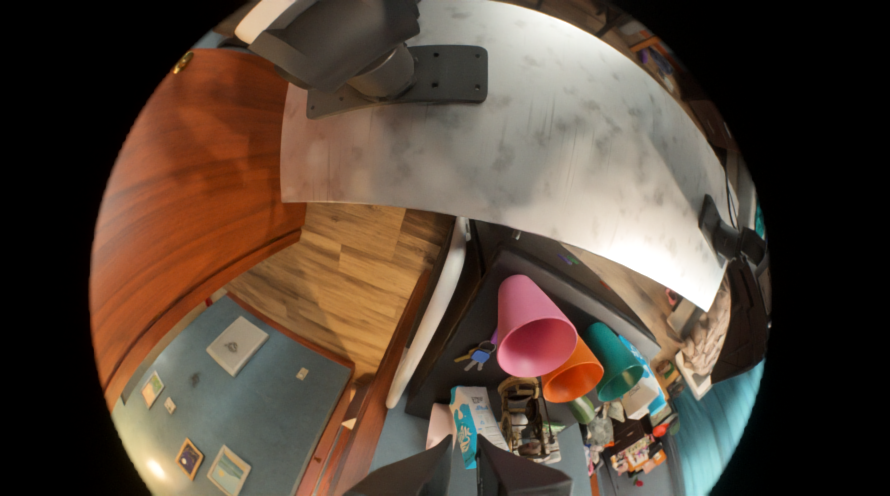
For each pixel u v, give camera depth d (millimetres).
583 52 65
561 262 324
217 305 1482
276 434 986
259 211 714
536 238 471
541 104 124
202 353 1043
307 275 1359
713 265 116
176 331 1375
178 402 589
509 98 129
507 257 228
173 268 323
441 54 105
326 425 1336
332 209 1077
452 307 395
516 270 234
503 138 153
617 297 370
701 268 135
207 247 478
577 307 243
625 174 133
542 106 125
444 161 175
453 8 65
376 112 153
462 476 383
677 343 635
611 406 1646
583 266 502
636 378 169
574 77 93
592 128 121
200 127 197
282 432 1023
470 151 166
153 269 223
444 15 74
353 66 59
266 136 518
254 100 336
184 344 950
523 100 126
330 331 1625
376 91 119
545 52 84
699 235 115
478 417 277
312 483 1227
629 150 117
